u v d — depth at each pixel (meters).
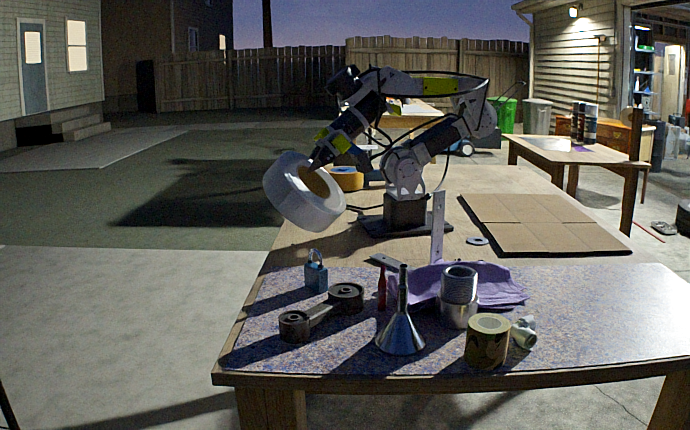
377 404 1.691
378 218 1.088
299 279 0.804
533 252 0.886
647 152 3.949
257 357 0.583
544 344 0.591
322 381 0.545
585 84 6.688
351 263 0.870
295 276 0.816
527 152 2.372
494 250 0.916
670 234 3.319
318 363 0.572
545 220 1.065
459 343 0.606
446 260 0.875
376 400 1.713
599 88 6.224
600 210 3.955
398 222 1.019
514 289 0.744
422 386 0.542
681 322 0.608
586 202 4.202
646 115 8.982
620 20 5.373
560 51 7.540
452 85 0.968
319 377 0.546
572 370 0.532
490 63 10.067
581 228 1.007
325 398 1.729
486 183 1.440
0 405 0.987
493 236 0.970
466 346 0.561
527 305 0.696
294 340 0.612
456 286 0.627
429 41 10.000
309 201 0.854
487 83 0.972
